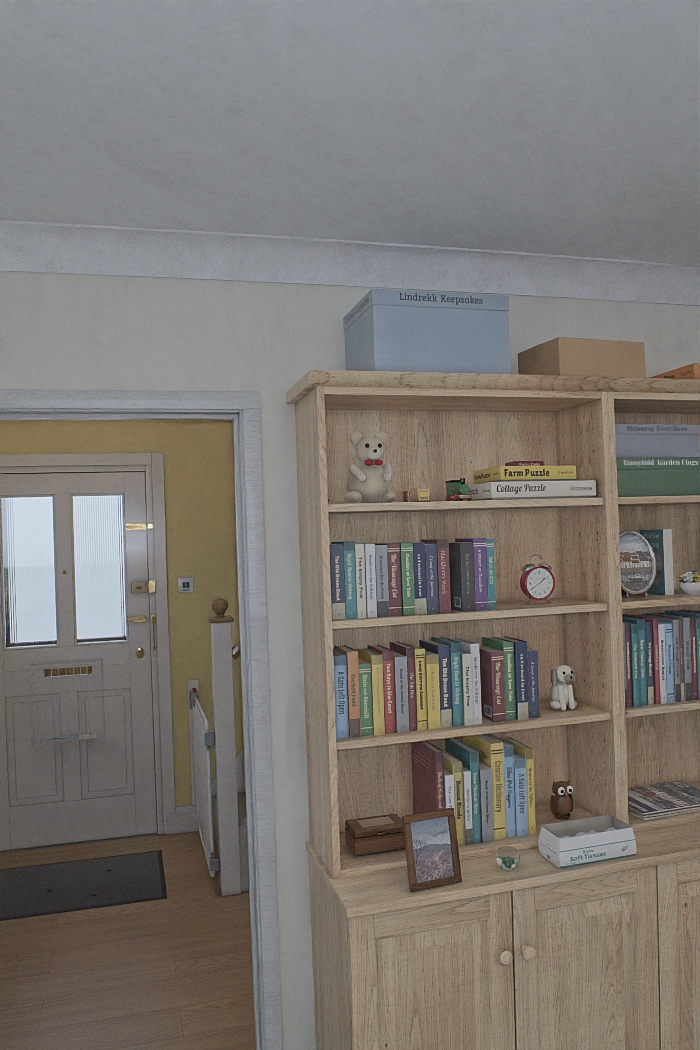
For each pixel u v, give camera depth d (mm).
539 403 2365
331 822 2066
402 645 2251
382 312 2121
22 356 2180
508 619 2498
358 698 2137
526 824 2261
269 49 1385
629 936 2124
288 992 2333
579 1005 2075
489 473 2328
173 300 2292
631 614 2616
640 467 2381
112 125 1622
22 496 4427
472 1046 1992
